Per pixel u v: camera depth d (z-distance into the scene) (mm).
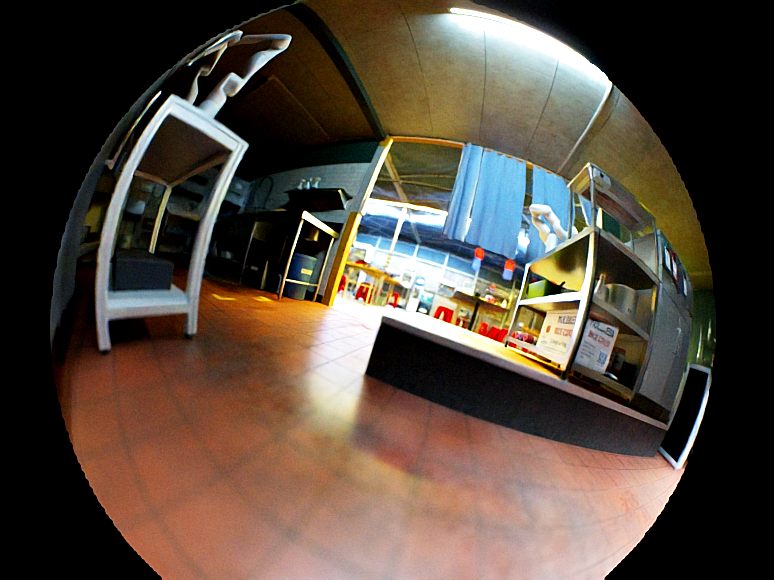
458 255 6376
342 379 669
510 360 602
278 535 135
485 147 1448
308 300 2195
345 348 1005
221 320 730
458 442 477
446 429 534
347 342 1118
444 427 543
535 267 1169
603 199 475
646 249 368
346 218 2090
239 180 2324
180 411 229
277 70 619
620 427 388
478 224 1611
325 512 201
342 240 2124
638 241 431
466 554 150
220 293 1155
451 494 287
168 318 495
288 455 286
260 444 279
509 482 323
